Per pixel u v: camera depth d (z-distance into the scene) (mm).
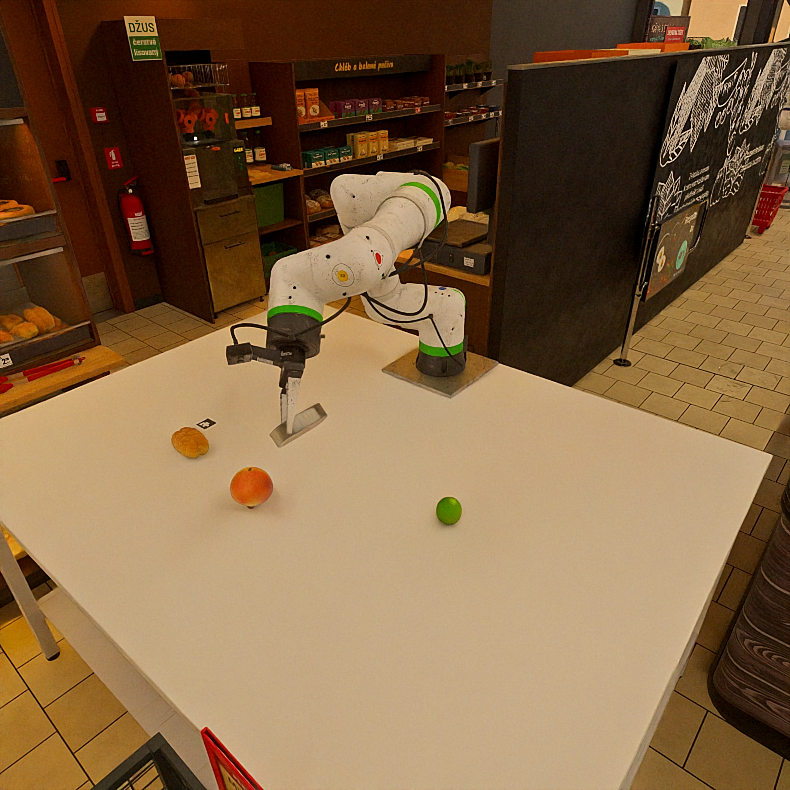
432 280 2724
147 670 996
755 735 1723
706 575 1154
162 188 3996
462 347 1815
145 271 4468
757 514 2544
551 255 2700
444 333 1739
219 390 1778
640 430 1573
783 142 6267
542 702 940
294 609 1098
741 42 8321
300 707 938
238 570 1180
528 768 856
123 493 1383
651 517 1293
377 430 1589
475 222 2880
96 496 1375
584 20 7963
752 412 3217
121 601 1119
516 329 2680
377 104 5121
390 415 1650
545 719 917
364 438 1558
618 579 1148
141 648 1032
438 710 931
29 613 1866
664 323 4202
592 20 8117
